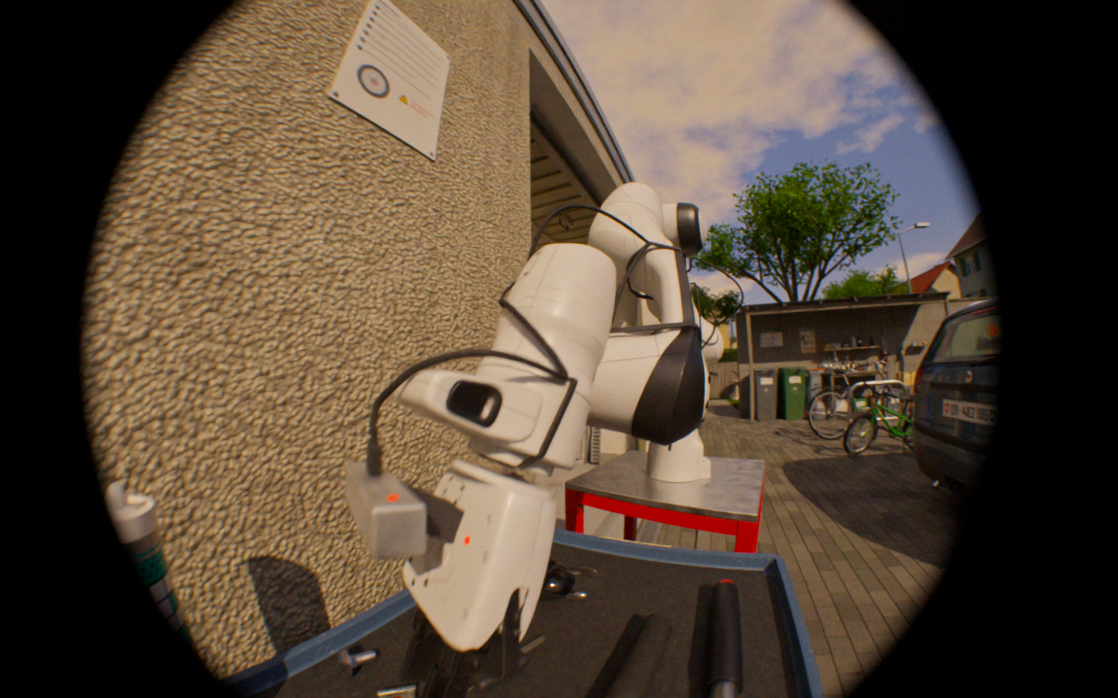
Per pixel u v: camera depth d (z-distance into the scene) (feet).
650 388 0.795
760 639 0.705
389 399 1.320
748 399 19.302
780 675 0.535
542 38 3.076
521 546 0.499
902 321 13.868
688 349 0.810
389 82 1.257
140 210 0.468
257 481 0.779
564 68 3.597
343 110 1.066
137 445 0.466
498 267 2.135
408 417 1.406
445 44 1.617
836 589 2.941
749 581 1.035
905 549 3.026
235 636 0.556
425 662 0.513
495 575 0.458
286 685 0.497
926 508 3.799
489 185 2.071
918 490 4.581
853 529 4.247
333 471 1.042
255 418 0.807
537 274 0.742
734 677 0.523
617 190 1.481
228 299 0.744
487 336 1.992
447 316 1.683
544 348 0.631
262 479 0.796
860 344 15.117
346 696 0.533
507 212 2.266
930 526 3.211
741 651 0.627
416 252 1.496
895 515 4.102
